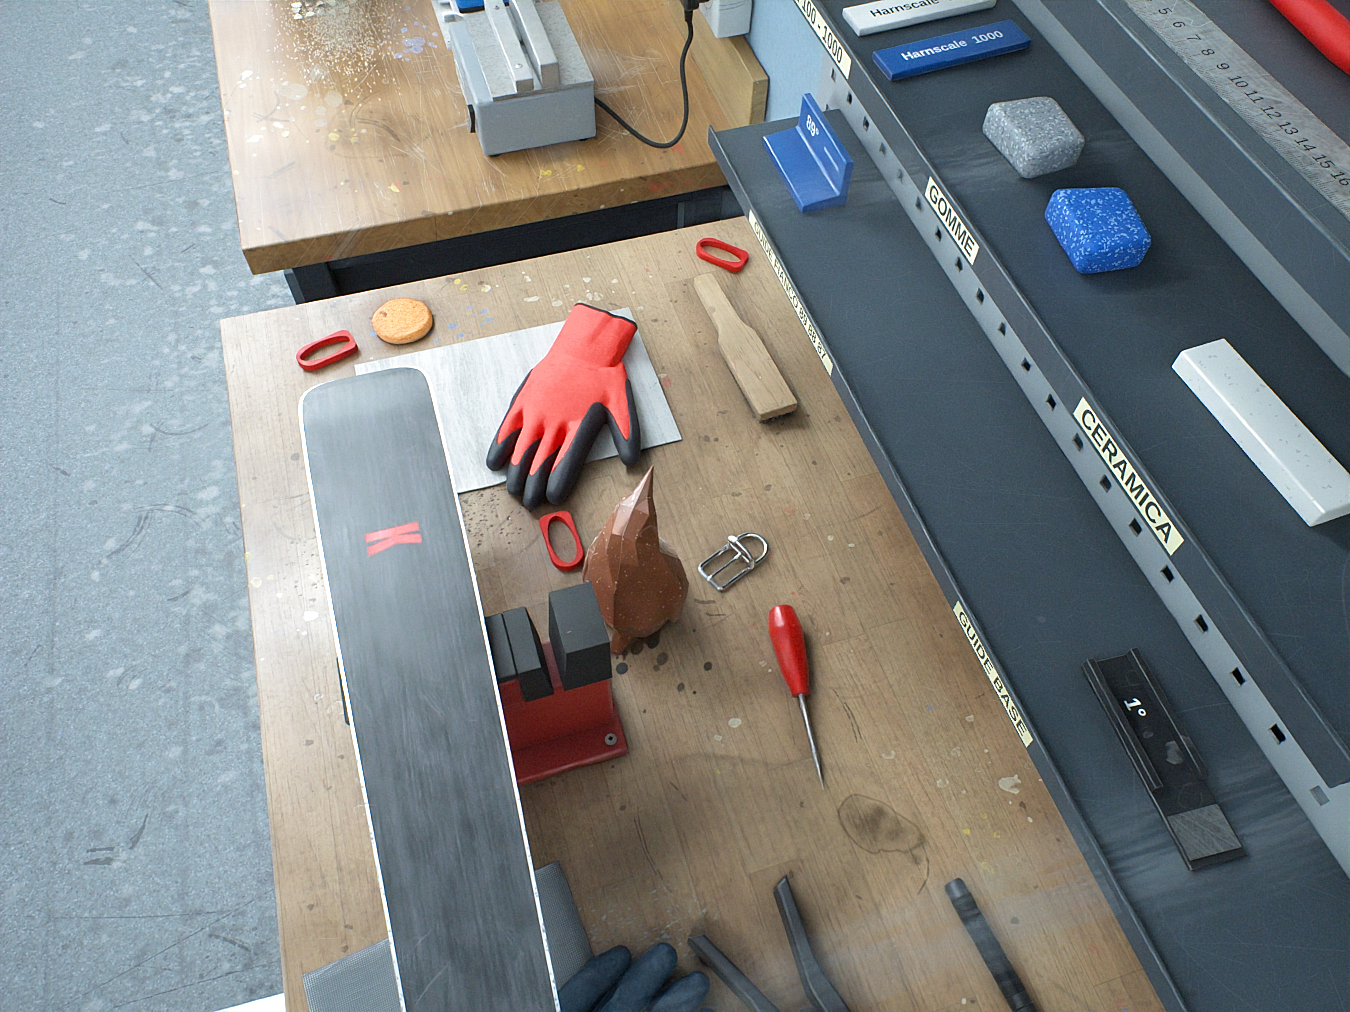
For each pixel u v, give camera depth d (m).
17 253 2.387
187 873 1.628
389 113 1.273
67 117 2.665
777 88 1.154
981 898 0.766
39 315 2.282
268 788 0.801
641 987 0.707
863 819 0.796
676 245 1.154
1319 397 0.495
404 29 1.372
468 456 0.980
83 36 2.860
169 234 2.436
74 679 1.806
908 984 0.732
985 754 0.828
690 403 1.026
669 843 0.783
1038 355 0.514
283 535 0.929
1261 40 0.414
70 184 2.524
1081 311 0.524
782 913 0.741
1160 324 0.520
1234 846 0.588
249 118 1.261
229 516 2.000
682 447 0.994
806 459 0.989
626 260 1.138
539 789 0.804
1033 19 0.667
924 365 0.794
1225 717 0.637
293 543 0.925
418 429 0.788
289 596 0.894
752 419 1.016
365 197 1.186
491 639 0.699
